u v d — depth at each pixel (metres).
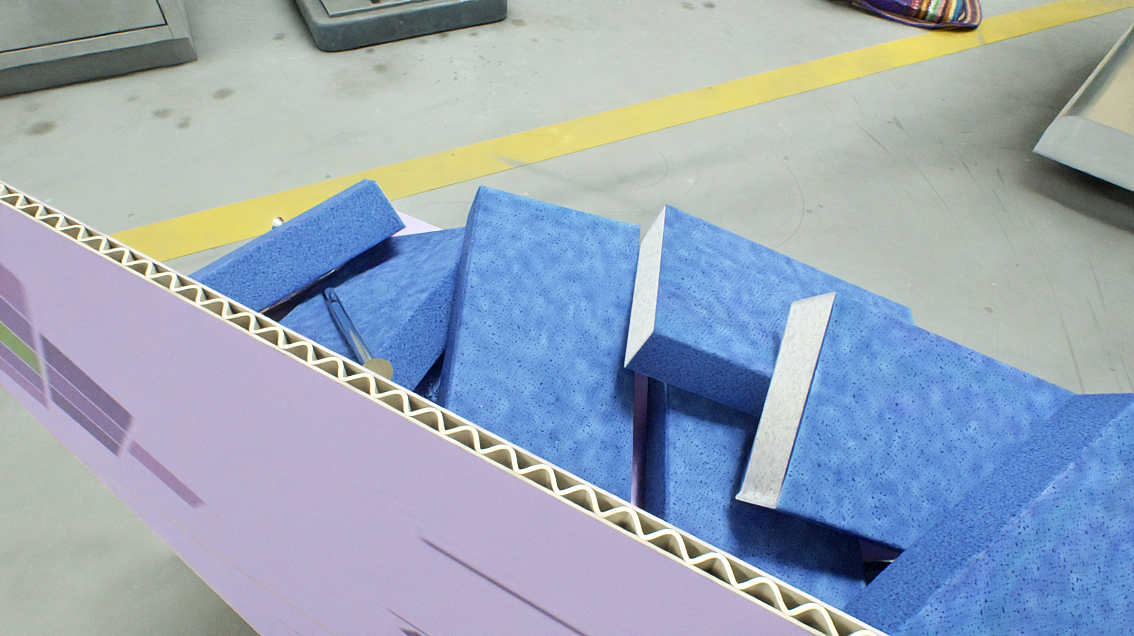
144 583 0.507
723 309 0.254
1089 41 1.175
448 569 0.101
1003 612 0.193
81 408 0.184
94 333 0.116
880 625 0.190
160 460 0.174
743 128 0.956
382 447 0.080
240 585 0.296
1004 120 0.987
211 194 0.829
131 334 0.104
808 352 0.226
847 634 0.059
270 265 0.289
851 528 0.213
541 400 0.253
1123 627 0.203
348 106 0.975
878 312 0.227
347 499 0.104
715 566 0.062
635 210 0.824
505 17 1.187
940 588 0.190
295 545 0.155
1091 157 0.790
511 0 1.237
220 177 0.853
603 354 0.270
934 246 0.790
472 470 0.070
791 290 0.279
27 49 0.928
